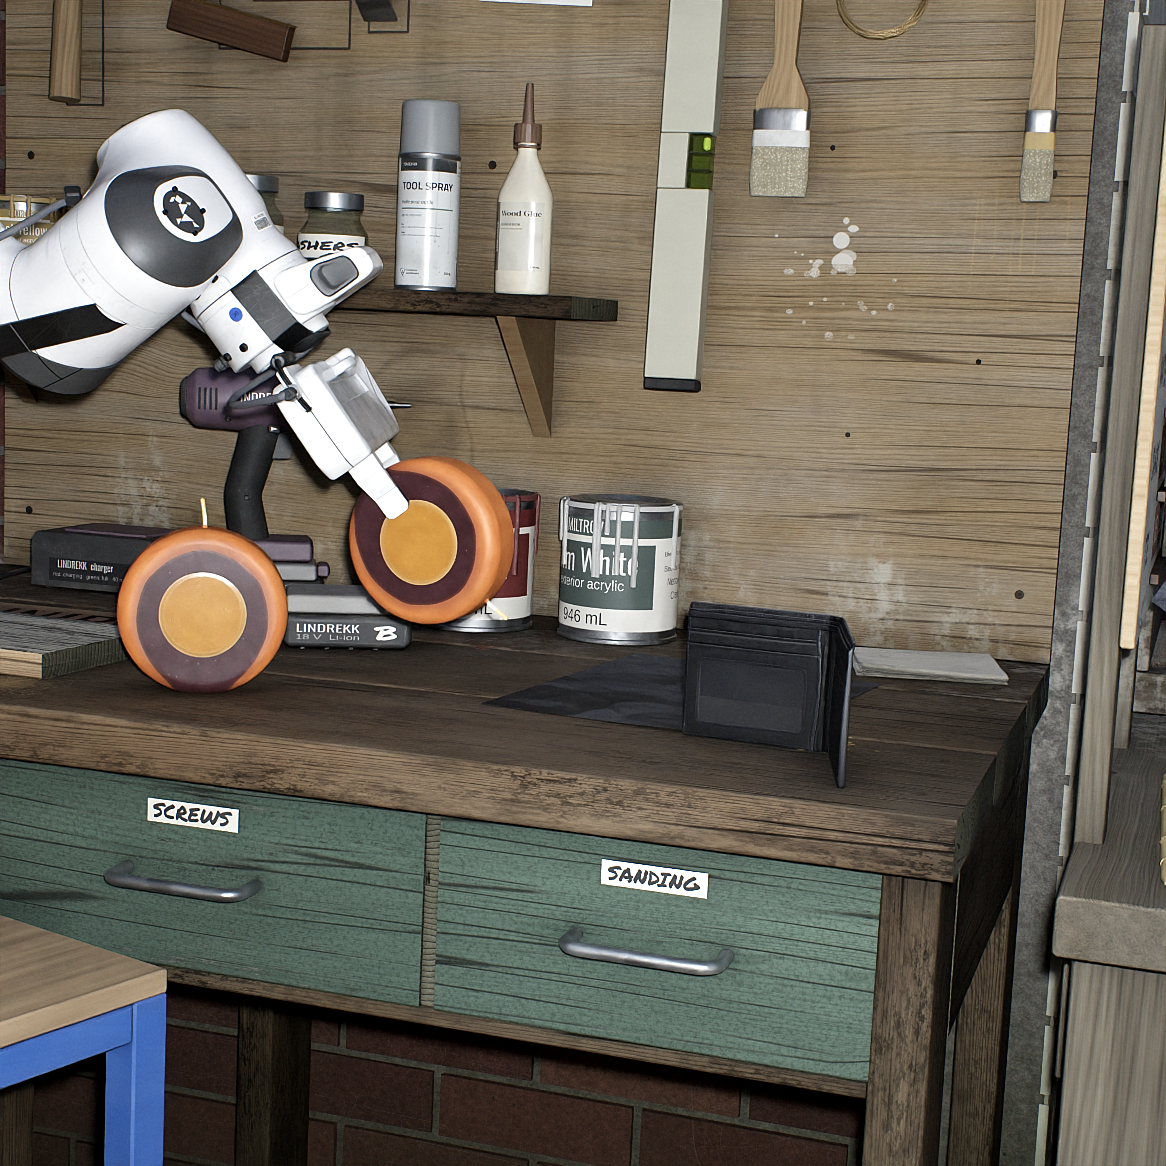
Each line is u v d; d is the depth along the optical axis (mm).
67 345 1278
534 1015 1245
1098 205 1659
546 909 1234
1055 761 1724
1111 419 1194
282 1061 1892
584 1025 1235
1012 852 1594
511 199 1689
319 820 1280
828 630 1261
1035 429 1651
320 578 1810
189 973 1329
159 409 1922
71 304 1256
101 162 1305
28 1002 1155
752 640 1280
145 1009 1213
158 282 1238
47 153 1930
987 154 1639
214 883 1312
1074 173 1618
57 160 1927
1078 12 1603
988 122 1635
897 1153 1176
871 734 1339
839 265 1689
